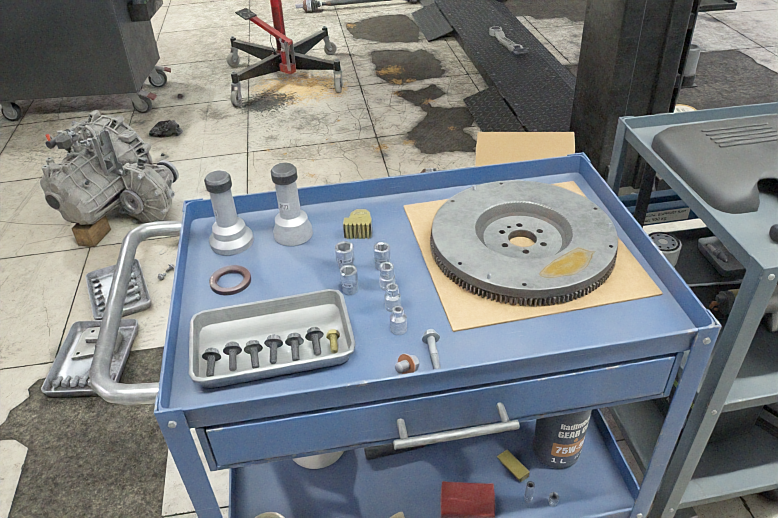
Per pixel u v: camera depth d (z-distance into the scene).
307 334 0.866
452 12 4.239
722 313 1.262
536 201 1.064
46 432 1.820
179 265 0.971
